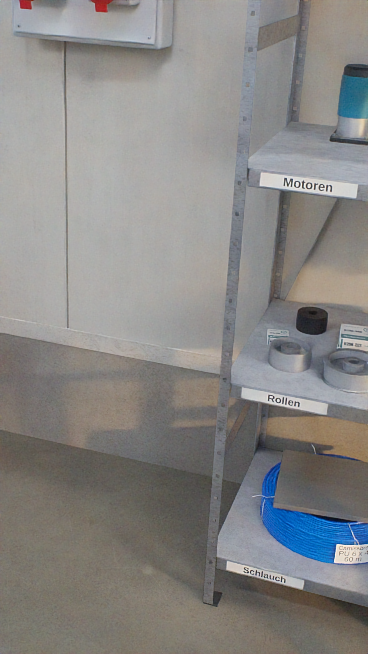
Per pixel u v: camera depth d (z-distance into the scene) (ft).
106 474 6.810
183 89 5.699
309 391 4.809
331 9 5.226
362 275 5.815
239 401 6.497
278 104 5.545
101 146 6.039
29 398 7.111
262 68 5.488
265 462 6.372
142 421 6.847
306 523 5.424
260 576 5.328
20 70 6.006
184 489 6.677
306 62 5.390
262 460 6.394
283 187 4.321
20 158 6.273
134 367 6.672
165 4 5.331
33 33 5.588
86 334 6.681
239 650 5.196
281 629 5.372
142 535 6.141
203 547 6.053
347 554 5.308
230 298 4.639
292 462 5.936
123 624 5.343
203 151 5.822
